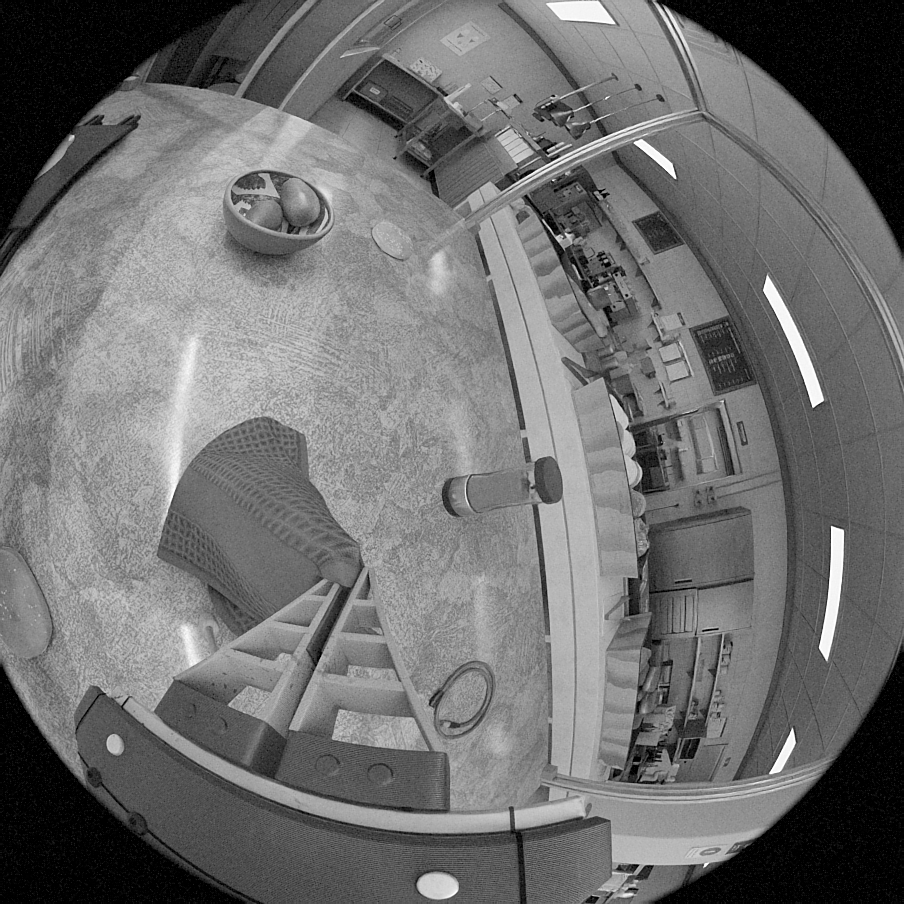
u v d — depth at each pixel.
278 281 0.328
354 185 0.481
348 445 0.369
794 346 1.226
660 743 2.148
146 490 0.181
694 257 2.675
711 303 2.605
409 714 0.054
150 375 0.195
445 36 1.117
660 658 2.211
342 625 0.070
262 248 0.269
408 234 0.582
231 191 0.212
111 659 0.097
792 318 1.105
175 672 0.146
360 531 0.353
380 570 0.359
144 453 0.185
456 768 0.328
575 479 0.896
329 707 0.051
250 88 0.267
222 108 0.203
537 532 1.389
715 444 5.223
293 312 0.341
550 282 1.035
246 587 0.142
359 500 0.363
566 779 0.448
